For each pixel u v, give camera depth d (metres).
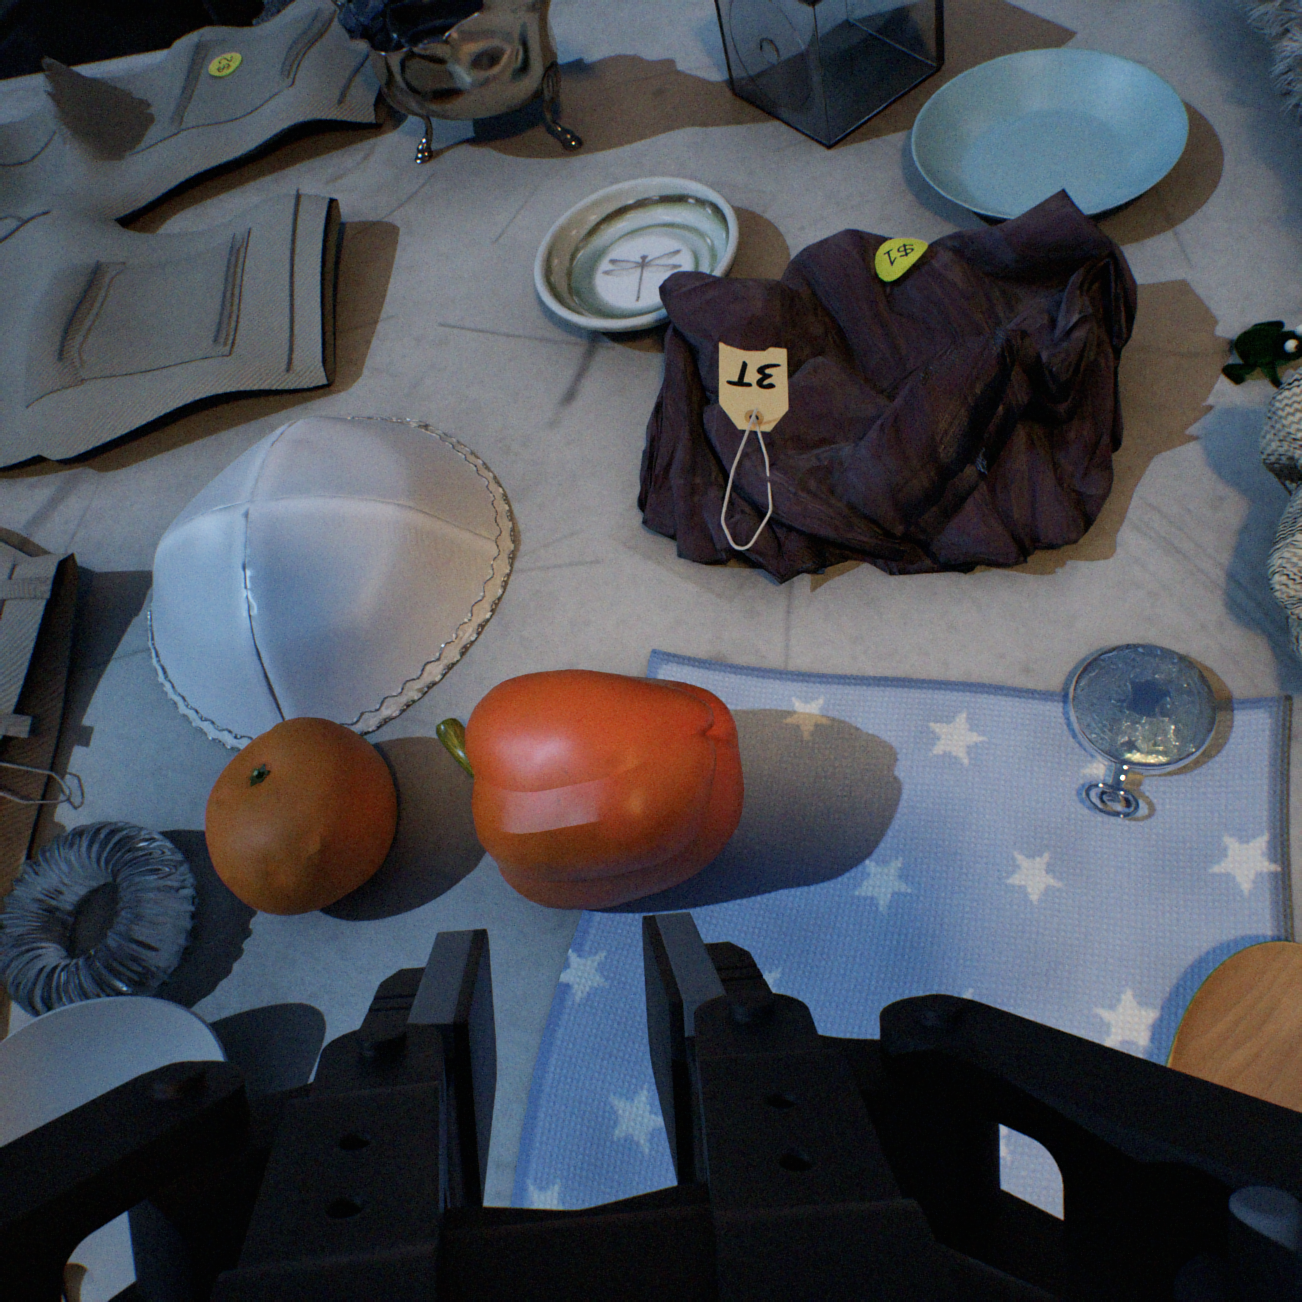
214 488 0.443
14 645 0.455
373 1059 0.104
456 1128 0.112
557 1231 0.076
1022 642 0.381
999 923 0.337
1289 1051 0.298
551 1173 0.331
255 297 0.531
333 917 0.389
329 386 0.522
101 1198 0.084
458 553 0.433
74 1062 0.357
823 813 0.367
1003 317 0.428
